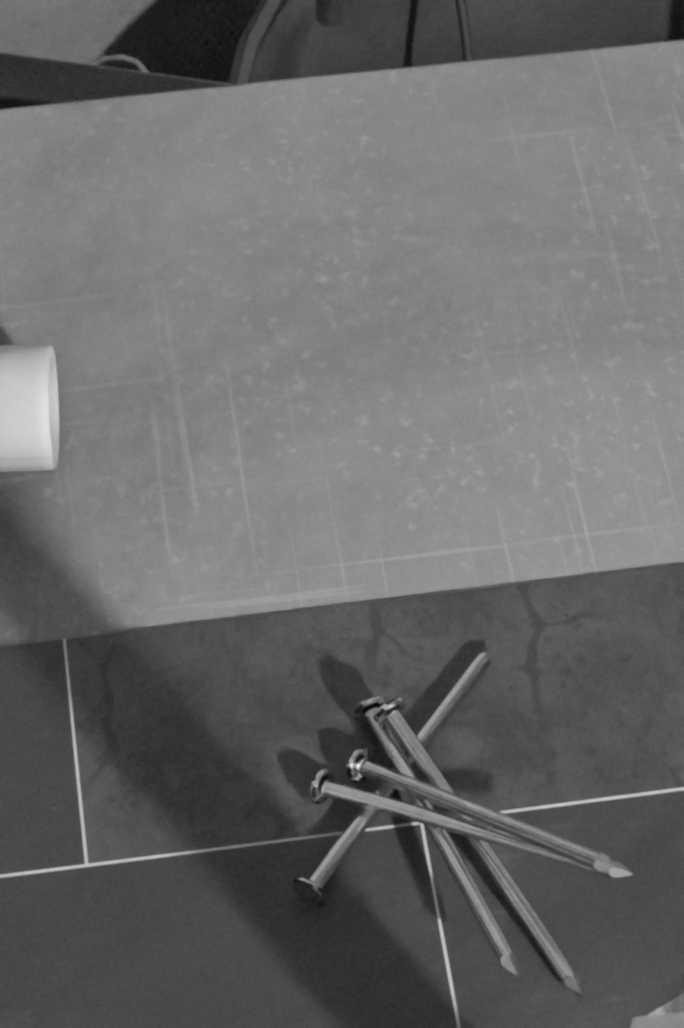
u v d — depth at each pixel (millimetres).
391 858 629
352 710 653
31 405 670
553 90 780
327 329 726
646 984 611
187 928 618
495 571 679
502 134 769
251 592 675
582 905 622
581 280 737
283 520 688
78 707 653
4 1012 605
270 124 771
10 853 629
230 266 739
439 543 684
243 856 629
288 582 677
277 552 682
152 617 670
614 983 611
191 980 610
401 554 682
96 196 754
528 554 682
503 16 1694
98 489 694
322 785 632
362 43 1643
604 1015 606
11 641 666
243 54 1506
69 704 654
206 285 735
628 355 721
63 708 653
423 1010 606
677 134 770
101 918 620
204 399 711
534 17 1701
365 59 1657
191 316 728
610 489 695
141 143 766
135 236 745
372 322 727
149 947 615
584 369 718
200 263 739
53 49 1696
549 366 719
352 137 768
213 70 1736
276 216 750
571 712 654
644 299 733
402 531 686
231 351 721
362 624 668
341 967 613
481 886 625
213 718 652
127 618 670
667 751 647
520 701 655
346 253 742
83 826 634
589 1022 605
